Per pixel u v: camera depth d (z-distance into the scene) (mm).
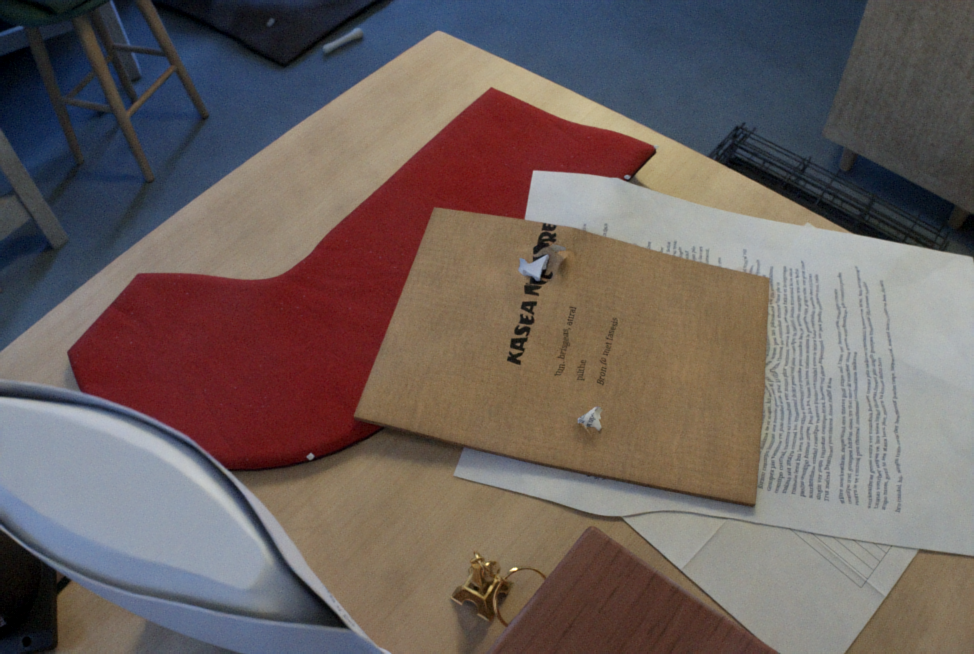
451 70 586
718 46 1825
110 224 1539
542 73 1772
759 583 344
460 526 370
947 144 1284
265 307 446
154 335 437
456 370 410
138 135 1711
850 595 338
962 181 1309
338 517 374
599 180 474
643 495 374
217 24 1928
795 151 1590
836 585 341
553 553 360
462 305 433
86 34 1330
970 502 360
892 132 1351
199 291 454
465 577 354
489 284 439
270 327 438
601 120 543
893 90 1293
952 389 400
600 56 1807
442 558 360
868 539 353
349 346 428
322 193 510
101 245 1504
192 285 456
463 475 385
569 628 257
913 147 1339
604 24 1891
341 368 419
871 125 1374
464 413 397
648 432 390
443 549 363
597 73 1766
